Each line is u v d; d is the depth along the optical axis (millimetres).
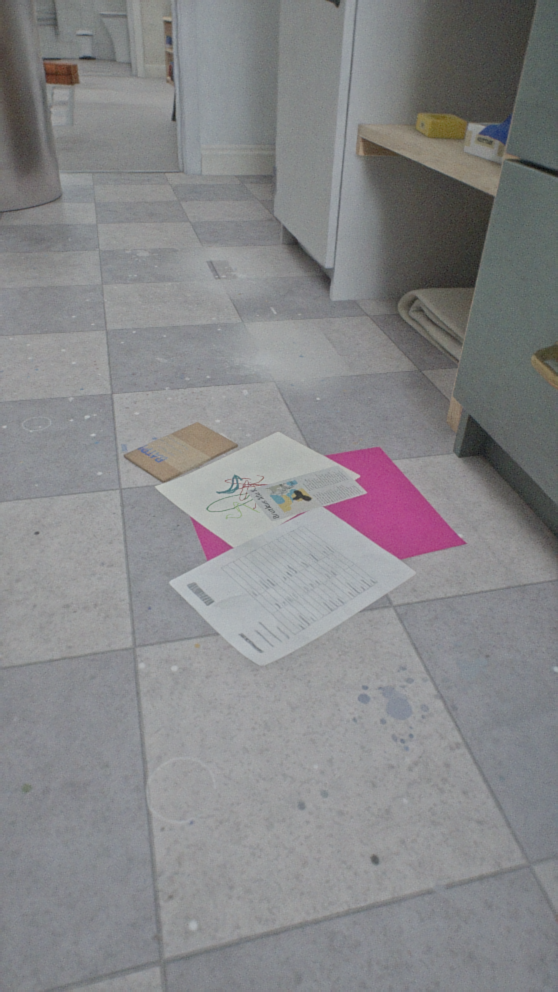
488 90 1172
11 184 1786
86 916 411
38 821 458
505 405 710
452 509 773
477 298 740
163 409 942
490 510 775
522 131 629
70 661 571
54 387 983
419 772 499
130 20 5617
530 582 676
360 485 804
